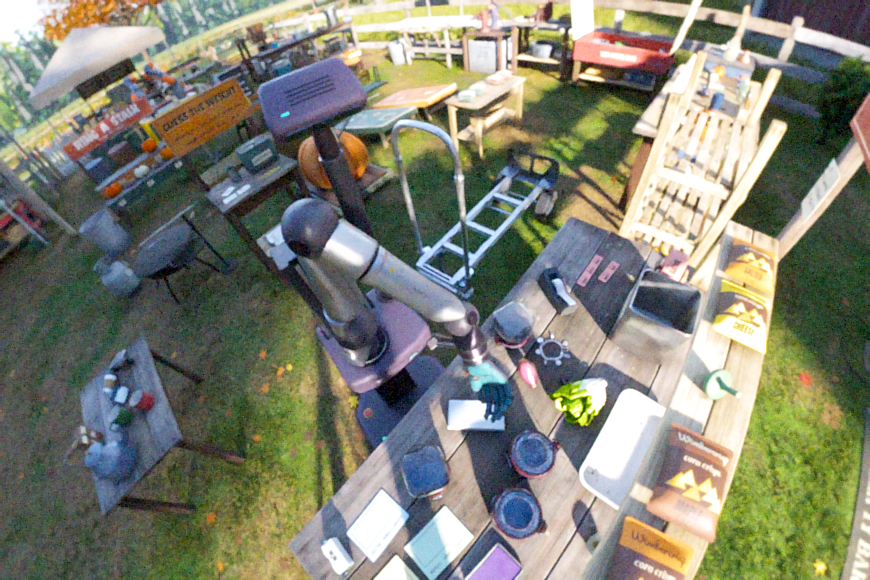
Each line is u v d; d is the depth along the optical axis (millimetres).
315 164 2682
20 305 3167
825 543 878
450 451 727
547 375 803
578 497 617
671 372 743
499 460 696
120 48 4645
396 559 596
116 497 1035
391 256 548
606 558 367
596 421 710
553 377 797
